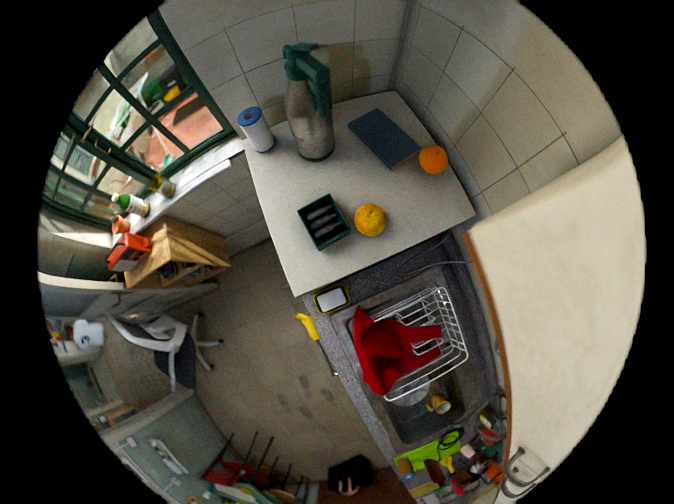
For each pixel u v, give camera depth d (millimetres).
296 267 465
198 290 1392
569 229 70
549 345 98
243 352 1548
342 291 711
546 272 98
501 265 149
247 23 212
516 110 237
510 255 134
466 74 293
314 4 216
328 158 500
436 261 744
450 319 644
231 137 636
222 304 1603
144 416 692
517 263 128
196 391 1476
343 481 1089
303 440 1423
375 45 389
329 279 461
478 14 126
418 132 512
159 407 922
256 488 697
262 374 1523
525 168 291
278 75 405
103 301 572
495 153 356
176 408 1104
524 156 280
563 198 68
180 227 788
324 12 248
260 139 448
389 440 642
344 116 519
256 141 451
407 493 851
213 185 722
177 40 151
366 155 501
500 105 267
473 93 314
